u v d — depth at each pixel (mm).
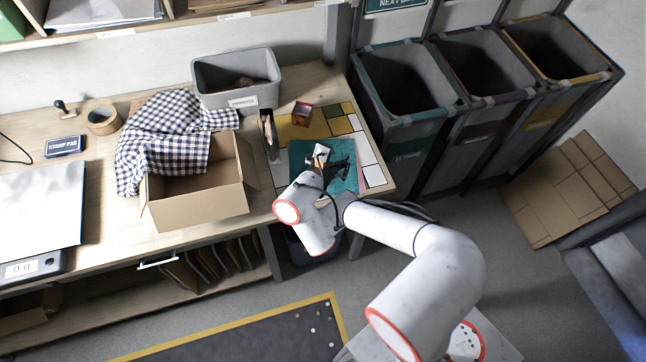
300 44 1410
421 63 1556
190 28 1220
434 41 1561
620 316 1843
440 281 530
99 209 1090
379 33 1482
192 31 1231
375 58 1527
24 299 1634
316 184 896
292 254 1730
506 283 1916
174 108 1269
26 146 1203
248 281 1709
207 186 1140
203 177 1157
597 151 1658
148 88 1375
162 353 1684
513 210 2114
